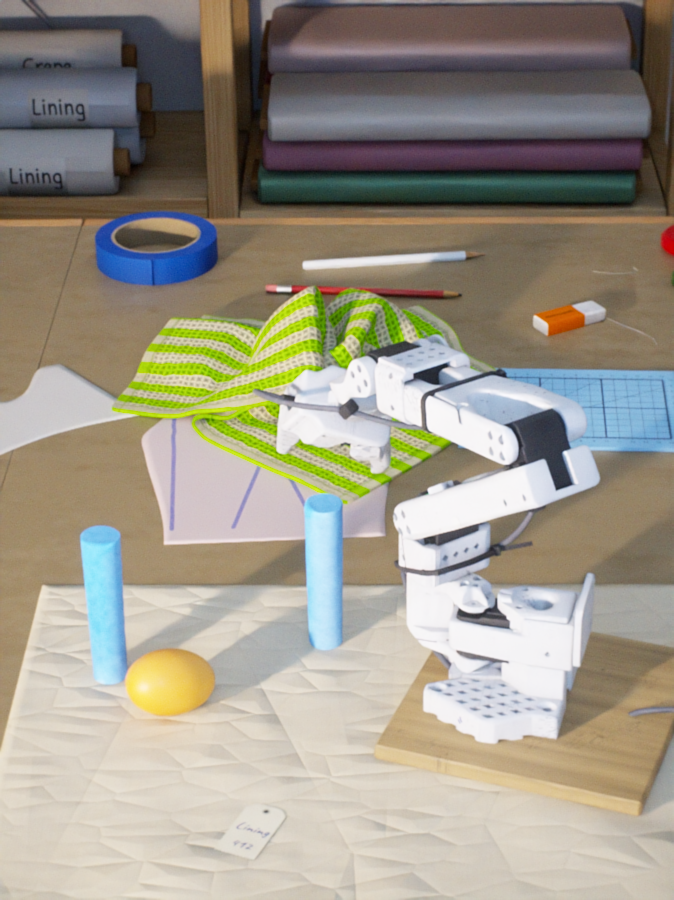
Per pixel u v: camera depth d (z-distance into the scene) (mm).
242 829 1275
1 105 3214
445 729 1341
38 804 1299
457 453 1674
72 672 1420
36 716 1378
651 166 3348
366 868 1244
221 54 3092
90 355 1831
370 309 1771
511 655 1336
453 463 1660
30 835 1274
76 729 1365
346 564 1535
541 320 1854
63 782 1318
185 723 1369
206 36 3079
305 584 1512
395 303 1914
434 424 1283
